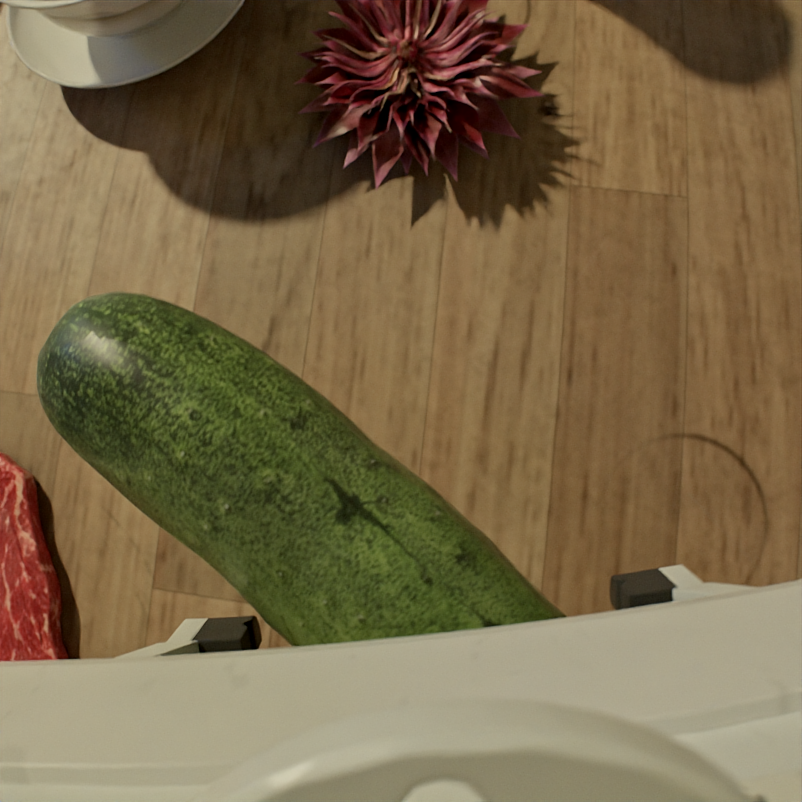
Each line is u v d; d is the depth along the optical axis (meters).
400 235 0.307
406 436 0.292
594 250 0.299
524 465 0.286
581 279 0.297
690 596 0.147
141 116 0.329
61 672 0.114
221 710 0.099
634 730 0.061
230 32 0.334
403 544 0.149
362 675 0.106
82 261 0.318
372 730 0.060
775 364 0.284
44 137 0.332
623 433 0.284
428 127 0.290
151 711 0.100
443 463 0.288
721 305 0.290
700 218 0.298
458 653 0.110
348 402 0.296
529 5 0.323
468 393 0.293
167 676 0.111
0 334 0.315
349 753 0.058
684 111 0.307
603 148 0.307
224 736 0.092
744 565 0.271
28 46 0.323
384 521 0.151
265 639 0.282
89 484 0.299
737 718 0.083
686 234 0.297
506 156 0.310
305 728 0.092
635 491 0.280
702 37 0.313
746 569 0.271
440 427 0.291
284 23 0.332
